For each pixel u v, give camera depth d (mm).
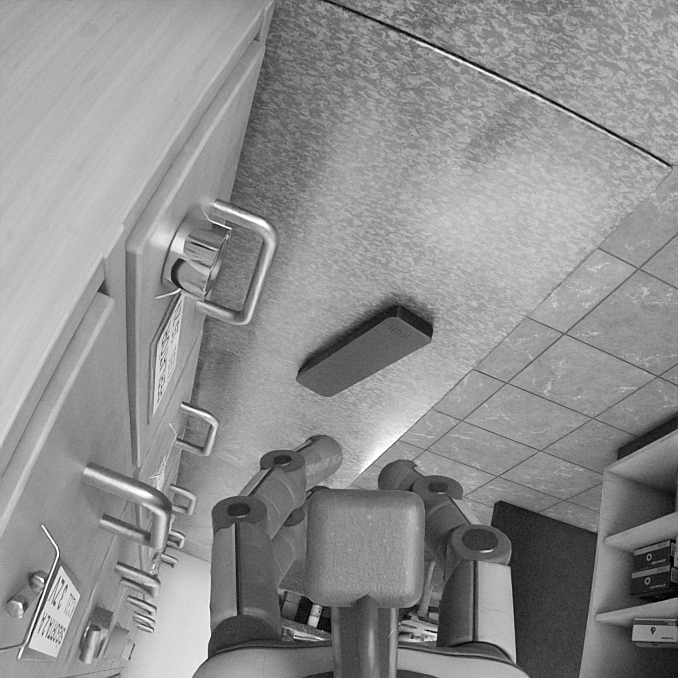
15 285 126
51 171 140
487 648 159
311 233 291
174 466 538
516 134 217
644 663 1869
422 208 260
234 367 422
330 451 240
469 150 229
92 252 134
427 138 229
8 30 156
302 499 229
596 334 1714
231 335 388
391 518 95
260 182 272
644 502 2141
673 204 1275
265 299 346
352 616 107
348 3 191
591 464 2354
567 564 2811
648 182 216
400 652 138
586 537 2900
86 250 134
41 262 130
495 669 139
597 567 1977
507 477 2638
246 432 512
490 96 207
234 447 548
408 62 204
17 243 130
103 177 143
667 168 209
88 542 224
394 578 93
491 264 277
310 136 243
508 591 184
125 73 160
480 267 280
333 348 361
